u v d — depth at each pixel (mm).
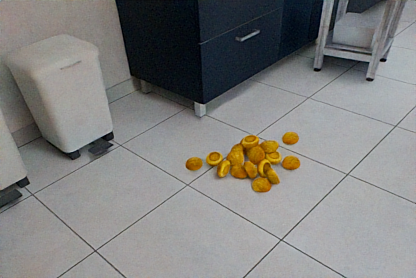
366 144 1549
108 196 1422
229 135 1676
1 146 1338
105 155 1628
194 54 1554
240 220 1278
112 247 1229
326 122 1694
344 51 1932
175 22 1529
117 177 1506
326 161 1485
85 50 1401
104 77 1893
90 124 1578
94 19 1711
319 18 2092
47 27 1574
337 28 1930
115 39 1839
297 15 1916
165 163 1554
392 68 2050
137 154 1617
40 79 1328
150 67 1824
